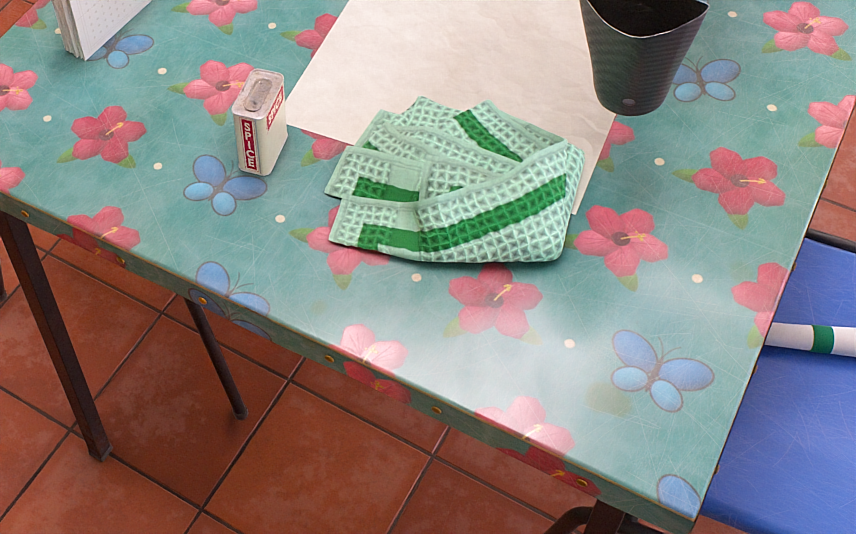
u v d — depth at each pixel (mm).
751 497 1097
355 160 1023
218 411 1737
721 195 981
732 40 1095
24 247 1285
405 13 1167
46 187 1069
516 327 920
